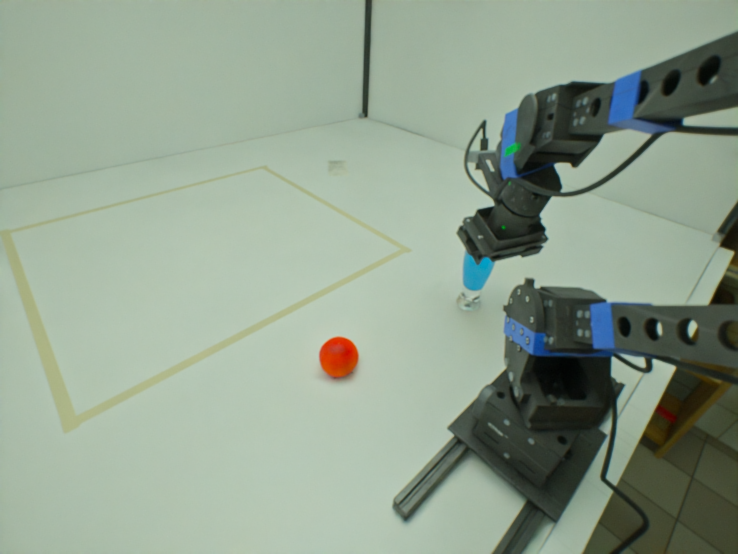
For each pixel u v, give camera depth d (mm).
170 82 1093
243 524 387
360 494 415
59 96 943
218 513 394
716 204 911
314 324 621
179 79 1105
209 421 475
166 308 634
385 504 409
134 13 968
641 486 1307
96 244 774
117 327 594
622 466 458
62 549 363
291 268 741
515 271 770
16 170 951
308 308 651
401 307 665
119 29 962
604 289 736
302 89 1389
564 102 355
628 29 905
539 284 739
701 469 1366
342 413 494
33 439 446
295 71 1339
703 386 1352
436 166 1218
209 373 533
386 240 841
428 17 1262
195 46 1094
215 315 626
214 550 368
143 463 430
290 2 1219
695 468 1368
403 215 940
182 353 560
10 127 908
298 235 840
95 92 987
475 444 440
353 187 1058
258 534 381
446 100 1333
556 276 763
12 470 418
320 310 649
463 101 1287
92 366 533
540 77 1085
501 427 409
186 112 1158
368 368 554
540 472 392
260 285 694
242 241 809
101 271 704
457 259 795
